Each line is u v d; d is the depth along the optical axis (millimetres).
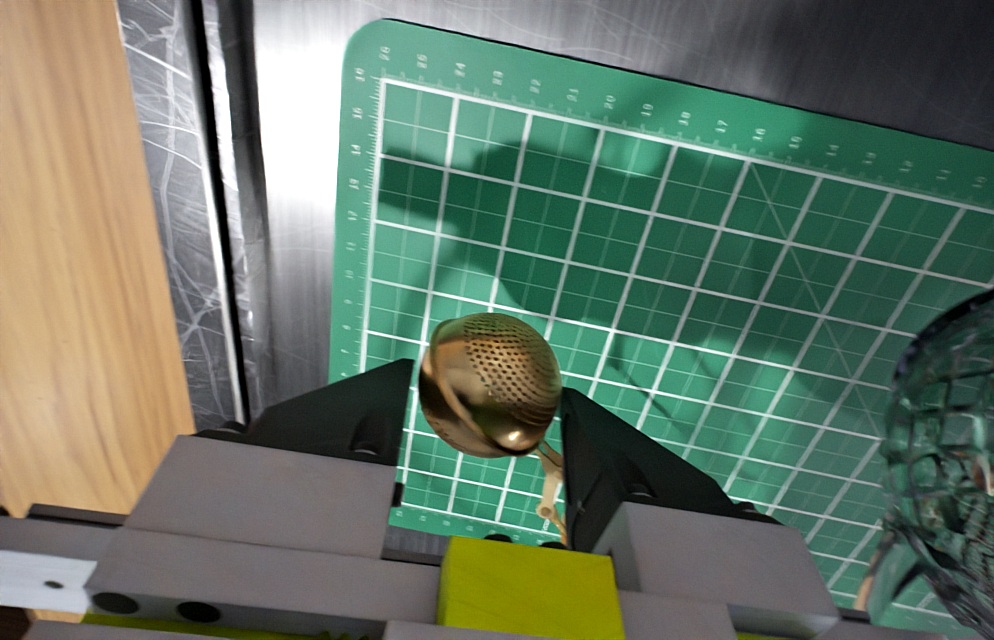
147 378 251
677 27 176
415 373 251
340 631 91
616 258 214
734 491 268
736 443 254
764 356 230
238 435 114
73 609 106
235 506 99
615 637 85
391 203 211
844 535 276
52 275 228
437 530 302
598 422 162
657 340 231
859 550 280
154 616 88
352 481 108
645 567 109
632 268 216
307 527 99
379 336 242
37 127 197
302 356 255
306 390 265
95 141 198
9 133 199
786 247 206
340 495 106
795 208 199
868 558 283
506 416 152
